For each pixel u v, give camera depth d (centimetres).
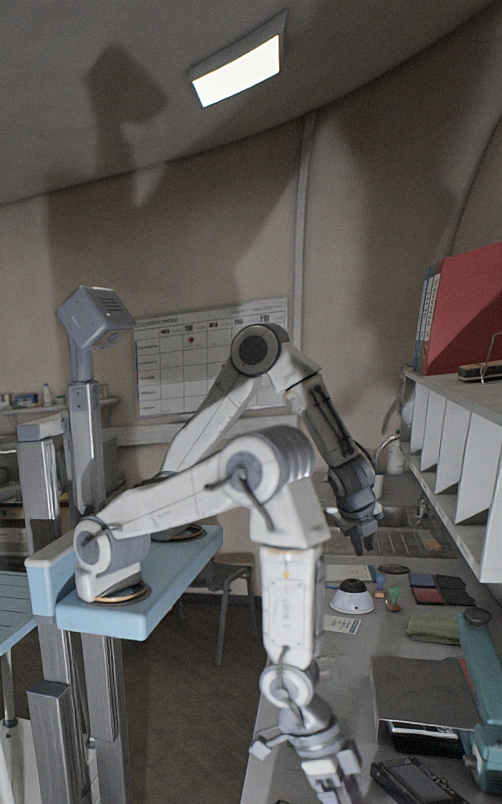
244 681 312.6
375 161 294.7
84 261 367.9
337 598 177.3
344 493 108.8
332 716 81.0
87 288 102.5
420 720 115.0
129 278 360.3
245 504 74.0
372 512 114.2
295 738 79.8
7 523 411.5
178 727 281.4
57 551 107.4
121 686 155.1
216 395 116.8
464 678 126.7
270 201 315.8
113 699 151.5
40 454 111.5
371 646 155.7
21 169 312.7
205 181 325.1
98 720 153.6
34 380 409.4
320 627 77.0
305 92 276.6
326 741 78.3
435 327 151.9
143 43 210.4
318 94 282.6
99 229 357.4
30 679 340.3
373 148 293.8
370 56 268.2
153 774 252.4
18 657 368.1
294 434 71.6
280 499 70.8
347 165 298.7
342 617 173.0
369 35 253.4
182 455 124.2
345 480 107.1
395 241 300.3
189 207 332.9
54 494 115.7
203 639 362.3
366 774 111.3
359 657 151.3
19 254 383.4
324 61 257.2
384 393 324.7
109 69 220.8
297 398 107.9
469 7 270.5
